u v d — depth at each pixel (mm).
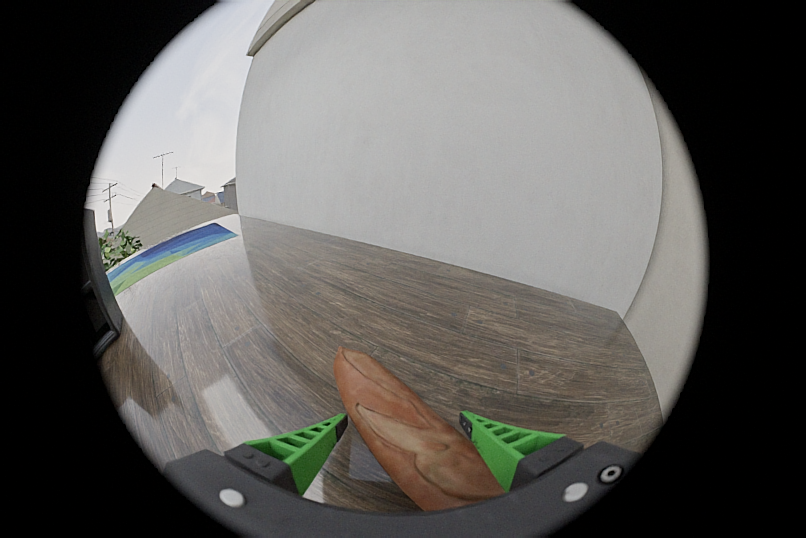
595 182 214
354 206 560
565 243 308
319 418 96
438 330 197
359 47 313
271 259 335
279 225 601
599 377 89
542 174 287
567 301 241
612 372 83
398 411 85
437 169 404
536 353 152
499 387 123
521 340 174
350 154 497
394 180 467
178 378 65
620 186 168
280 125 595
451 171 390
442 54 252
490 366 147
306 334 175
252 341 149
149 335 73
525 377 127
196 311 157
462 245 445
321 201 622
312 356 151
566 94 158
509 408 102
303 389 117
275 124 608
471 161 359
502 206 363
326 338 175
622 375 69
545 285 364
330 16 237
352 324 198
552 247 329
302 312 206
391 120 401
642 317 140
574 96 147
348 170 521
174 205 2908
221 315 168
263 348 145
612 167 167
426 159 406
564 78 133
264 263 316
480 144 332
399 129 403
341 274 301
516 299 253
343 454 73
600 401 63
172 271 228
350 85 396
